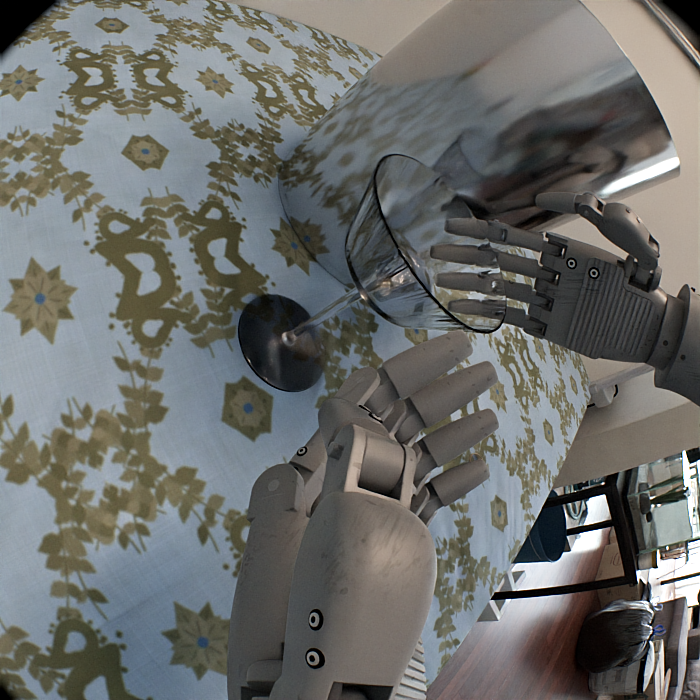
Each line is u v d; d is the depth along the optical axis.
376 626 0.056
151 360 0.240
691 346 0.212
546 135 0.223
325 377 0.334
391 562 0.061
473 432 0.164
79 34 0.243
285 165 0.364
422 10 0.605
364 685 0.062
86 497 0.186
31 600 0.141
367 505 0.069
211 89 0.349
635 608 1.920
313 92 0.478
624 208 0.213
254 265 0.321
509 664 1.522
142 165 0.271
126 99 0.273
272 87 0.420
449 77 0.230
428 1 0.579
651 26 0.487
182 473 0.231
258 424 0.279
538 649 1.715
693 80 0.490
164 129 0.295
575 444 0.993
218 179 0.321
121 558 0.187
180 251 0.277
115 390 0.218
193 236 0.288
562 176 0.246
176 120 0.307
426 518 0.176
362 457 0.080
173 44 0.330
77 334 0.209
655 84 0.553
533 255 0.859
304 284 0.351
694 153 0.563
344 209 0.324
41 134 0.210
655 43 0.504
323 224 0.342
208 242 0.296
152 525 0.207
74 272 0.216
